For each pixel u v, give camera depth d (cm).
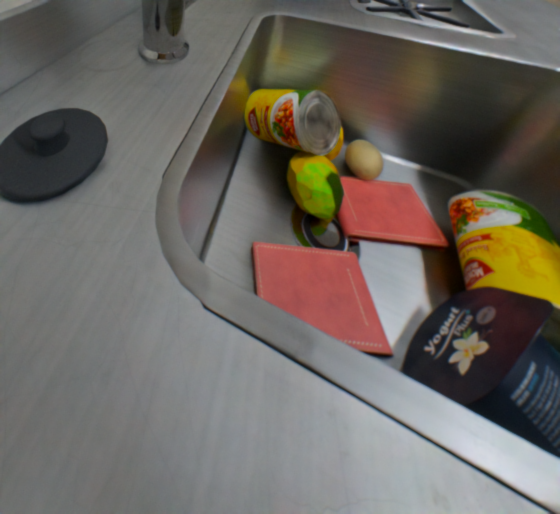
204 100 22.2
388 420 9.1
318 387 9.6
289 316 11.1
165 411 9.0
